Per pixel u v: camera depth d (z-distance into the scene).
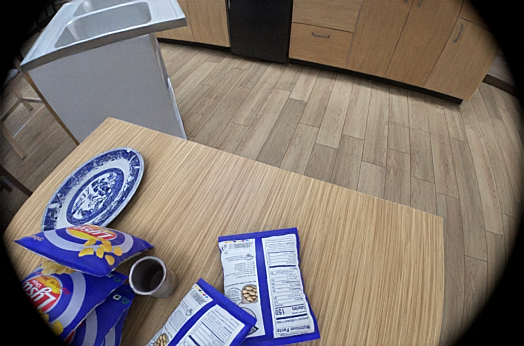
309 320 0.284
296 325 0.280
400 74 1.777
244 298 0.295
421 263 0.355
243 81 1.984
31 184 1.335
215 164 0.485
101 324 0.242
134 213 0.415
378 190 1.307
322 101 1.809
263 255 0.330
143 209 0.421
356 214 0.413
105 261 0.241
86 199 0.425
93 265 0.231
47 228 0.374
